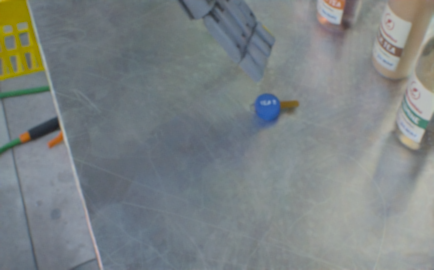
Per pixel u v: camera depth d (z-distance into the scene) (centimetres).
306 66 71.3
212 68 70.6
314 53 72.6
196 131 64.8
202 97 67.8
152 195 59.8
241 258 56.0
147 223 57.9
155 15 75.7
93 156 62.4
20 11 159.1
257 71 59.8
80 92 67.6
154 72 69.9
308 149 63.9
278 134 65.0
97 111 66.0
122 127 64.8
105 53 71.4
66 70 69.6
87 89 67.9
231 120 65.9
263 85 69.2
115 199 59.4
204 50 72.3
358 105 67.9
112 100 67.1
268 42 64.2
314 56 72.3
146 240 56.8
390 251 57.0
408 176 62.3
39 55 172.2
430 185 61.7
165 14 75.9
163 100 67.3
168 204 59.2
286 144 64.2
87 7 76.2
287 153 63.5
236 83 69.3
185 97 67.7
